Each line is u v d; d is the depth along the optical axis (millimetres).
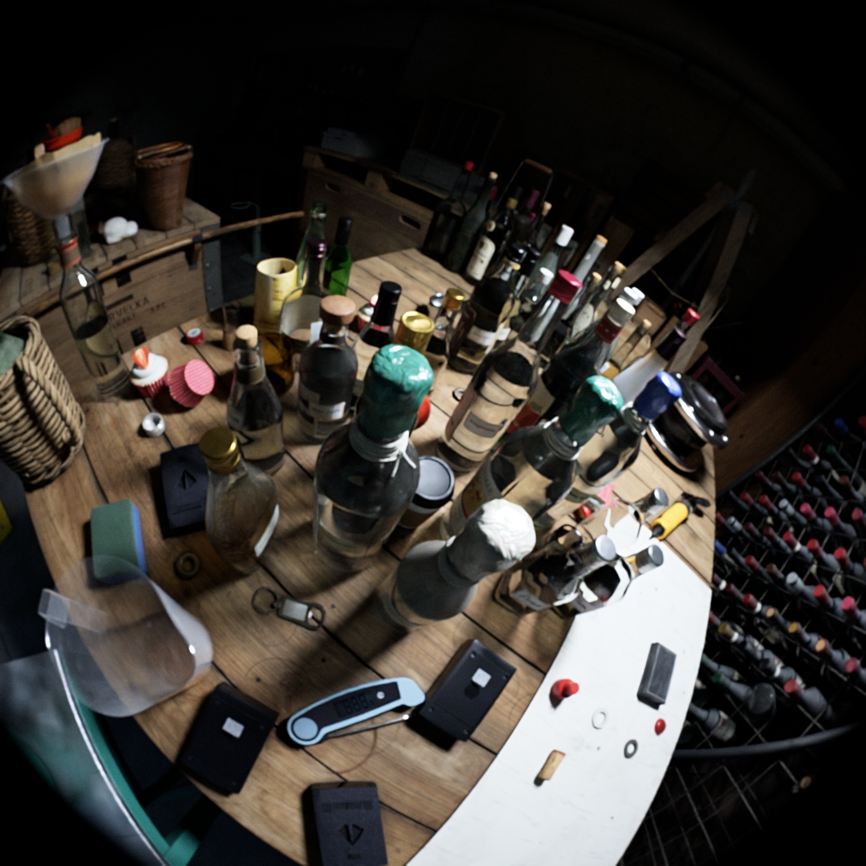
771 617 457
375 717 300
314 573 382
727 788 316
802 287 742
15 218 321
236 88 1599
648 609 478
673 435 736
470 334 607
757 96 477
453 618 399
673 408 727
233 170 2929
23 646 486
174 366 480
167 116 1729
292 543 394
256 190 2146
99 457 349
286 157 1783
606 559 289
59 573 242
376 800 221
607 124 1148
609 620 447
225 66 1683
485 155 1014
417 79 1468
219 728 217
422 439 554
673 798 410
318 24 1324
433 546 259
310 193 1573
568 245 834
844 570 338
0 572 564
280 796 208
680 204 996
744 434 922
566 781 280
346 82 1649
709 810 298
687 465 718
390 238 1482
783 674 352
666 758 308
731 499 918
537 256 559
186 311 995
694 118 842
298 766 239
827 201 573
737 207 579
